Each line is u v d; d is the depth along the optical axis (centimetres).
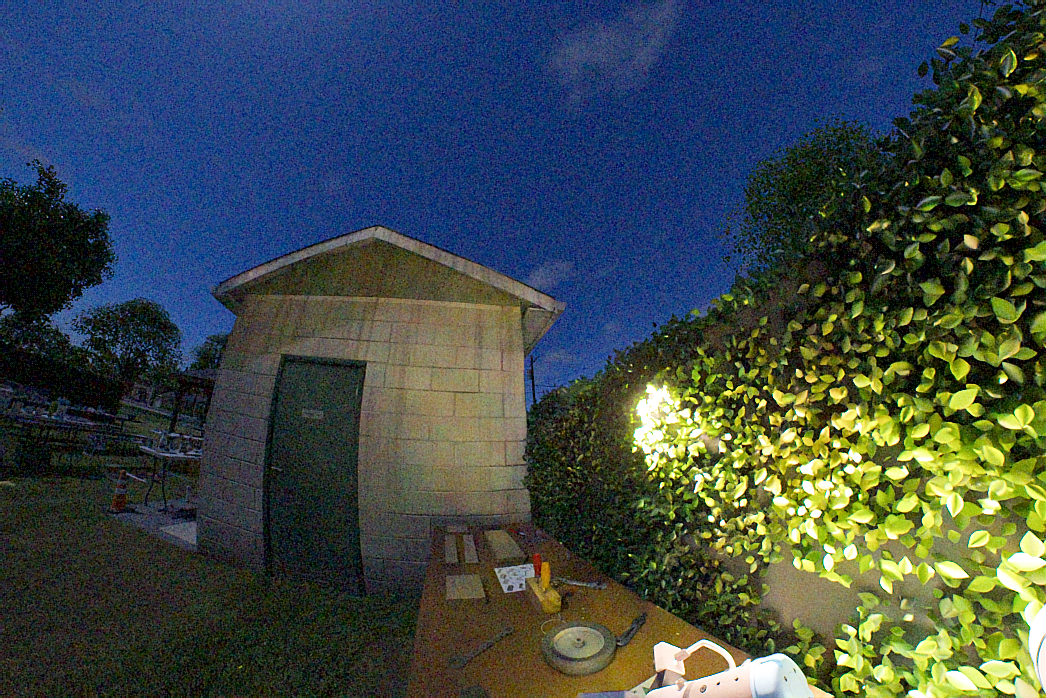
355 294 212.1
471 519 166.6
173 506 100.7
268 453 135.1
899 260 12.3
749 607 27.1
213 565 70.5
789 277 34.3
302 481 138.9
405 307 221.4
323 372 178.7
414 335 213.7
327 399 171.8
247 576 79.4
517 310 250.9
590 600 59.3
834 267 24.8
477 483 179.8
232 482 111.2
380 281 224.4
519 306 253.4
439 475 174.8
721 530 42.8
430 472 173.9
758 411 43.0
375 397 184.2
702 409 60.0
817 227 28.9
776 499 30.7
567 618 50.7
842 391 22.6
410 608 112.9
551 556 103.3
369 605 103.8
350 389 181.4
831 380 24.9
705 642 11.8
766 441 37.1
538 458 178.3
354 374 187.0
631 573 66.7
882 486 13.0
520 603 61.7
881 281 15.2
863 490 15.1
